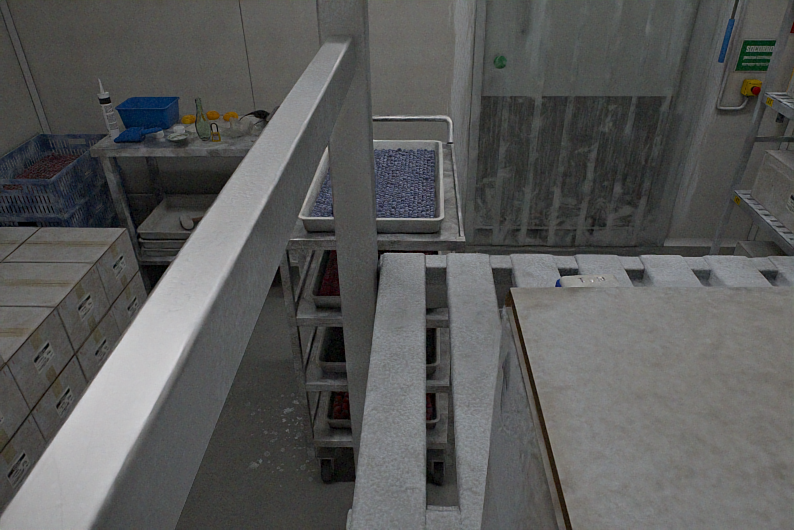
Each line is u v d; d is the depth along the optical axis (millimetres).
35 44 3009
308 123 222
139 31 2958
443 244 1514
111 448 89
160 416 97
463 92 3073
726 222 2792
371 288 466
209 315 120
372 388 344
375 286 466
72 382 2152
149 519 93
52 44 3006
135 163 3357
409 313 405
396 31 2919
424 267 457
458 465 298
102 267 2350
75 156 3113
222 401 127
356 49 366
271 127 214
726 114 3089
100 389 100
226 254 138
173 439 102
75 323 2167
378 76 3044
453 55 2973
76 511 80
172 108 2817
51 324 2024
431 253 1935
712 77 2987
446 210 1695
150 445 93
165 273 132
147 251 2956
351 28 359
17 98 3029
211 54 3010
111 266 2418
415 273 448
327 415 1999
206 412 118
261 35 2951
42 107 3192
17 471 1853
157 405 97
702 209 3396
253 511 2006
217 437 2286
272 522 1970
